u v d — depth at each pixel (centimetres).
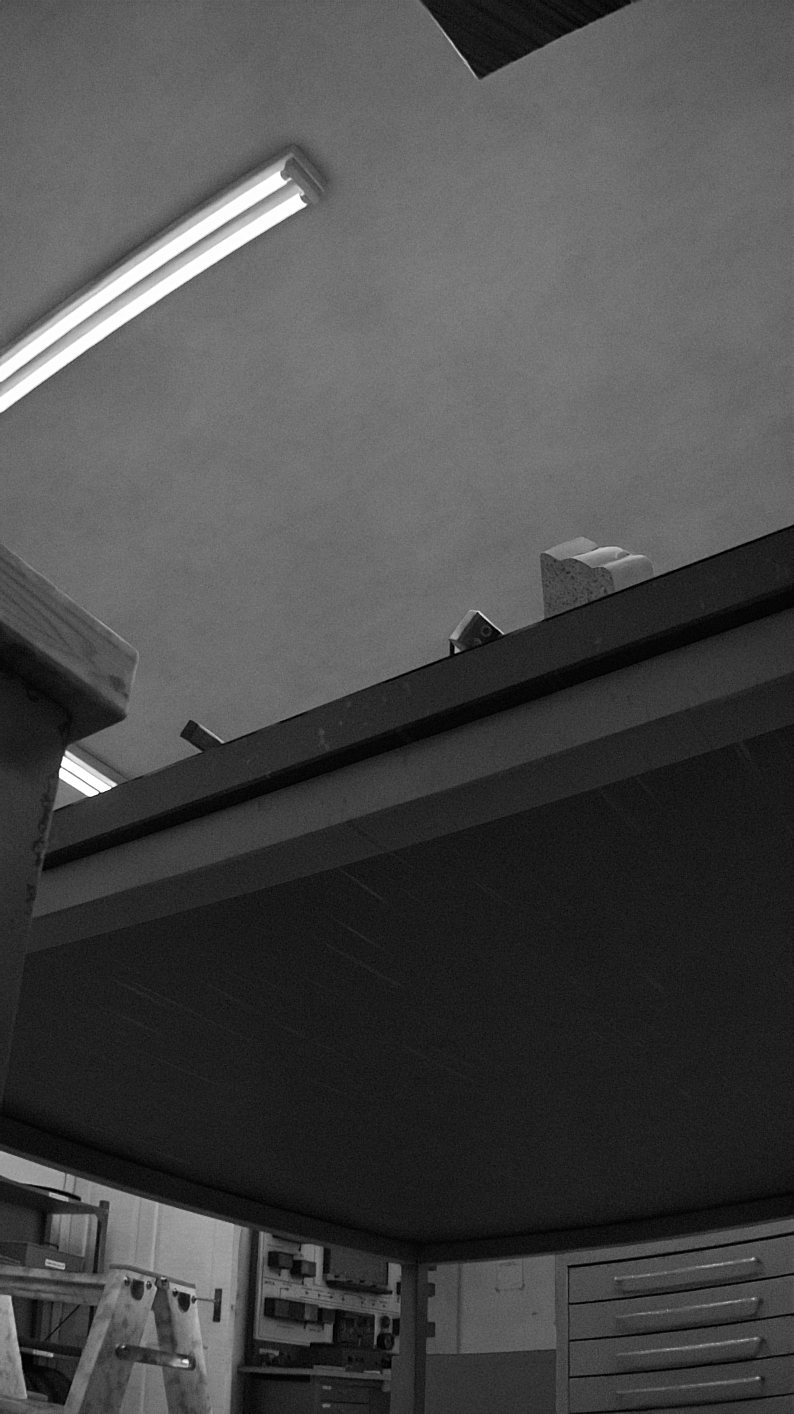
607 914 62.0
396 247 223.8
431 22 180.8
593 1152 108.4
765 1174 121.4
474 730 46.8
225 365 250.3
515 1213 136.9
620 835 54.8
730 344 239.7
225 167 207.8
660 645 42.9
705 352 242.2
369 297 234.5
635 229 217.0
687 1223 139.2
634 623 43.4
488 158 205.3
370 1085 89.2
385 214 217.1
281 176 201.6
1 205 212.6
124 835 56.1
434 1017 75.7
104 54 185.1
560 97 192.9
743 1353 187.5
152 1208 461.6
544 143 201.7
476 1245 155.1
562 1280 218.8
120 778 393.2
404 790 47.3
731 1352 189.0
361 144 203.5
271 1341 554.8
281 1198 131.6
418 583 310.0
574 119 196.7
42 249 222.6
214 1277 423.0
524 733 45.1
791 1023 77.3
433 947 66.0
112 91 192.1
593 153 202.8
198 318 239.3
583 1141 104.4
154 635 330.6
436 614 320.3
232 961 68.7
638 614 43.5
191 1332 154.6
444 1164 112.7
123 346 245.3
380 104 195.9
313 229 220.3
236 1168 118.1
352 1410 523.6
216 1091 92.6
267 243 223.2
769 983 70.8
